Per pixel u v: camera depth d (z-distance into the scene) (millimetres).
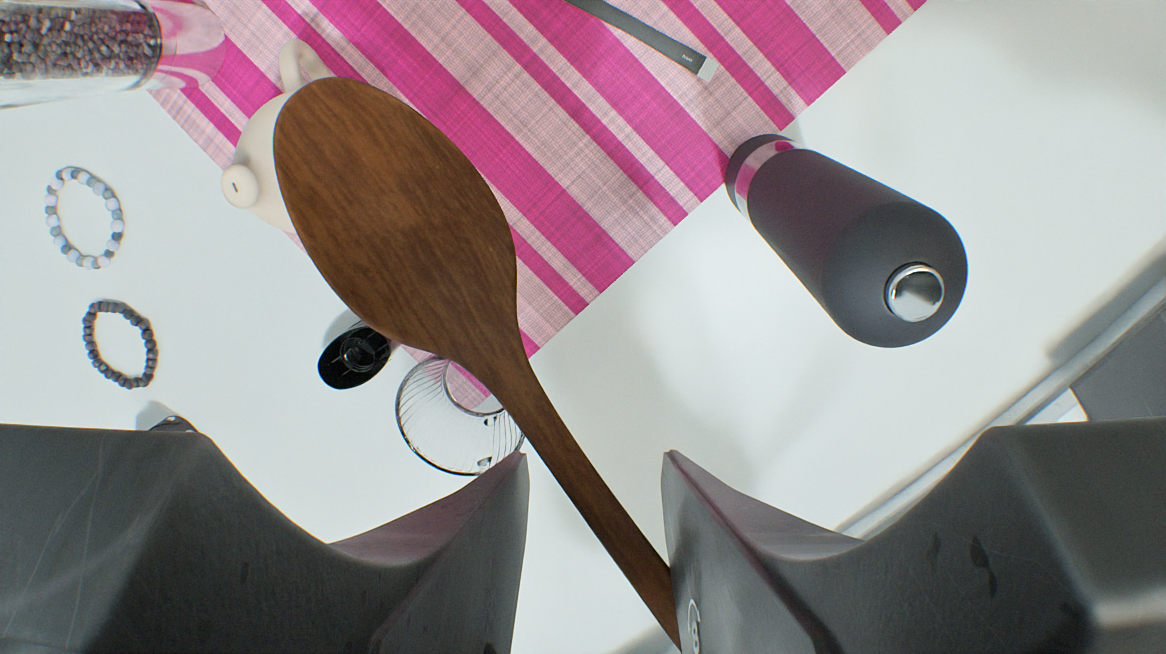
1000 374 417
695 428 450
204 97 404
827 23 358
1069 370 400
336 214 134
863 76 367
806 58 366
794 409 439
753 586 68
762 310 419
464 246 140
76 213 441
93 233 445
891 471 448
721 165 391
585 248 415
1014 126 366
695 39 369
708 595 92
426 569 68
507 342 135
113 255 443
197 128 411
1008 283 397
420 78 390
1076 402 378
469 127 397
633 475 466
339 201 134
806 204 234
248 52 392
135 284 455
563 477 130
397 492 490
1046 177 373
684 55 366
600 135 392
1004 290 399
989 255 393
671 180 397
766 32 364
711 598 90
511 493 116
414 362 453
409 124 128
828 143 382
